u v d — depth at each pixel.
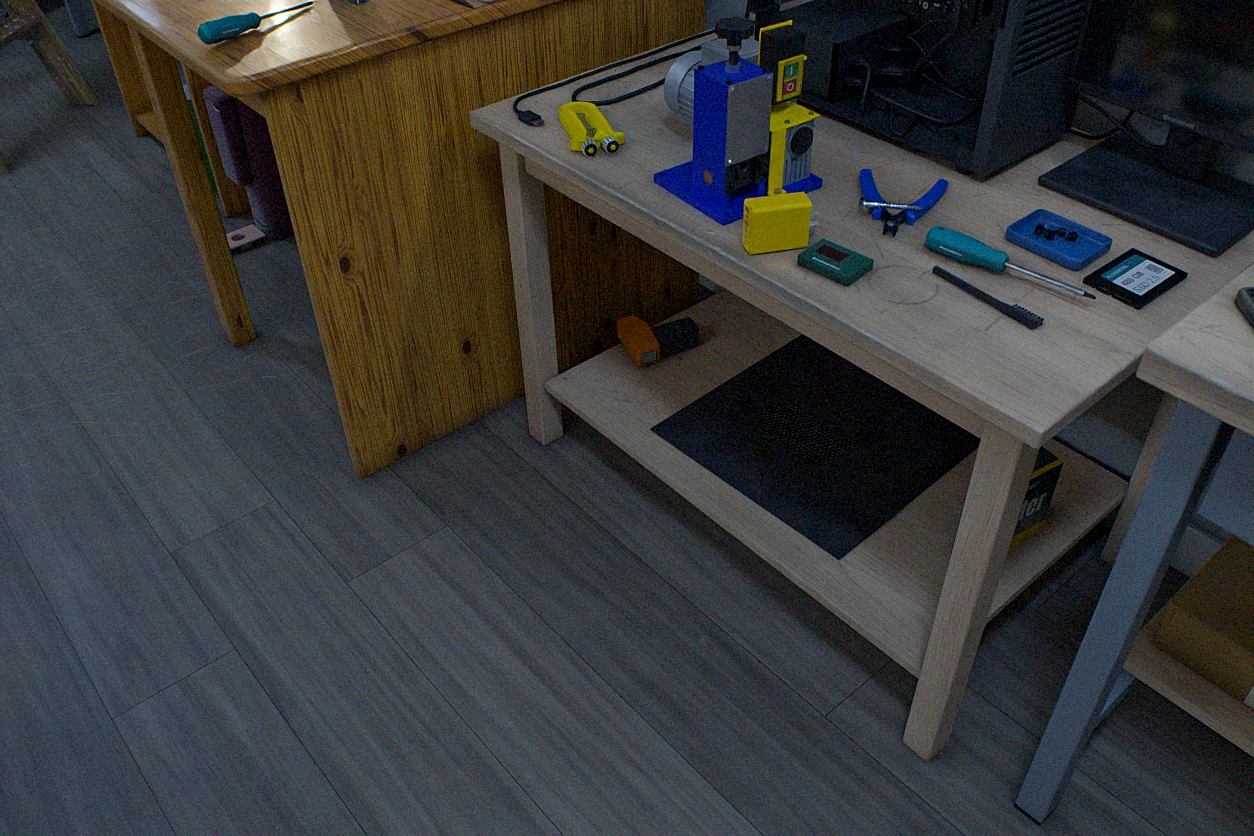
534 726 1.457
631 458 1.873
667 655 1.546
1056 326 1.100
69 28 3.627
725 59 1.298
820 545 1.514
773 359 1.851
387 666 1.538
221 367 2.099
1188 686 1.274
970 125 1.436
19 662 1.549
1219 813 1.333
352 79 1.463
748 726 1.451
